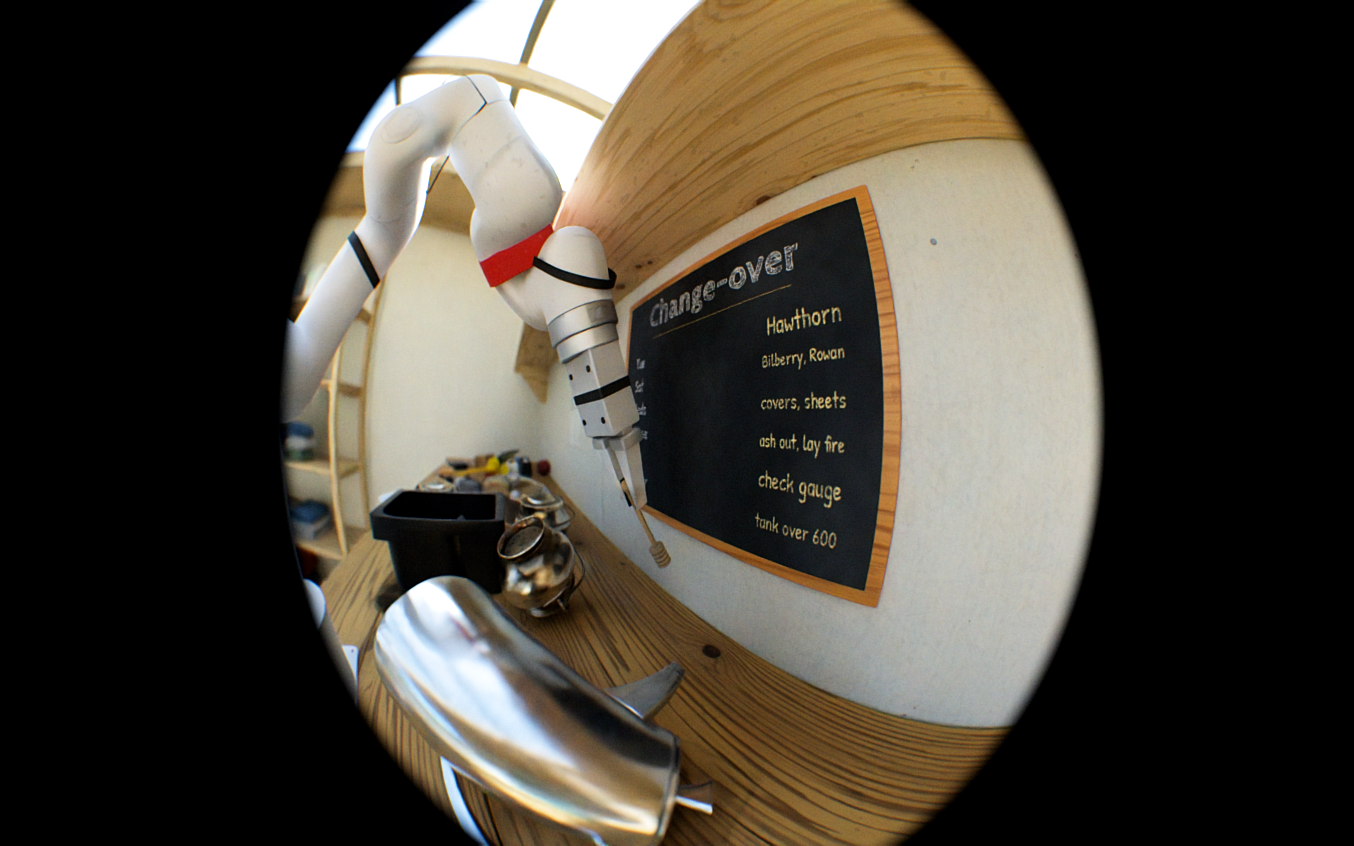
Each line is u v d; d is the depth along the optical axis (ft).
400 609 0.189
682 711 0.548
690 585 1.112
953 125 0.199
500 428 4.223
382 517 0.498
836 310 0.643
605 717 0.287
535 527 0.971
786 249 0.766
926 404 0.470
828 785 0.238
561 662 0.381
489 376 4.044
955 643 0.297
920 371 0.482
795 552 0.713
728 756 0.392
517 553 0.822
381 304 2.155
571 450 2.676
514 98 1.425
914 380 0.496
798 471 0.729
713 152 0.651
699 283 1.105
